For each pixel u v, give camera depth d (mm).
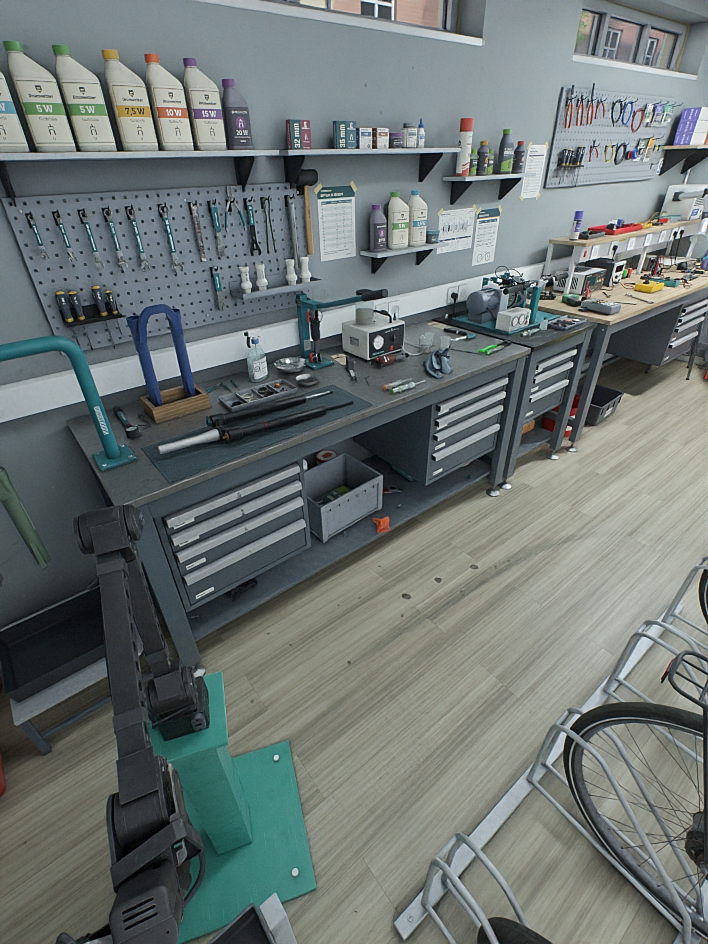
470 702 1718
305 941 1201
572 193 3109
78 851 1373
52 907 1270
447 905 1252
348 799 1467
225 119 1606
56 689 1555
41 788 1516
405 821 1414
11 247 1463
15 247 1469
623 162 3287
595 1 2720
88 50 1378
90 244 1572
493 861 1327
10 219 1420
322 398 1857
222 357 2006
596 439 3288
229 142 1640
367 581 2229
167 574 1524
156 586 1518
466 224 2630
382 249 2231
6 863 1354
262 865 1324
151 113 1534
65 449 1824
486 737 1613
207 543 1586
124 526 714
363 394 1887
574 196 3137
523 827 1393
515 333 2492
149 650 871
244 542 1724
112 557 698
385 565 2315
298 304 2079
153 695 882
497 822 1380
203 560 1638
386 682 1793
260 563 1826
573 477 2906
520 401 2497
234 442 1580
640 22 3045
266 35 1639
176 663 915
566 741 1289
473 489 2829
